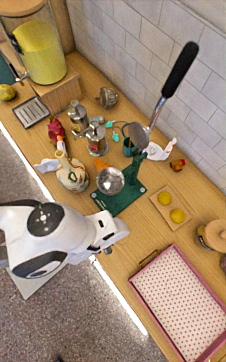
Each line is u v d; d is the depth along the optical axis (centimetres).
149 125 41.2
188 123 68.2
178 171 79.5
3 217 37.9
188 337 60.7
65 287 147.2
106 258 69.2
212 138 63.2
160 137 85.3
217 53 45.0
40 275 36.9
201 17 43.3
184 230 72.2
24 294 144.6
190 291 64.9
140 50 65.0
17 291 146.5
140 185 76.8
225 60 44.5
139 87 78.7
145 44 61.5
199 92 56.0
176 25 49.0
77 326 138.9
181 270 67.1
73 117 74.5
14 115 89.8
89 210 74.9
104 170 56.5
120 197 75.3
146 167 80.6
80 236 35.9
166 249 67.2
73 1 78.8
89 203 75.8
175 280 66.1
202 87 54.1
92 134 71.6
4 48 124.9
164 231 72.1
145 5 52.7
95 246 42.4
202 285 65.5
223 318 62.3
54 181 78.9
